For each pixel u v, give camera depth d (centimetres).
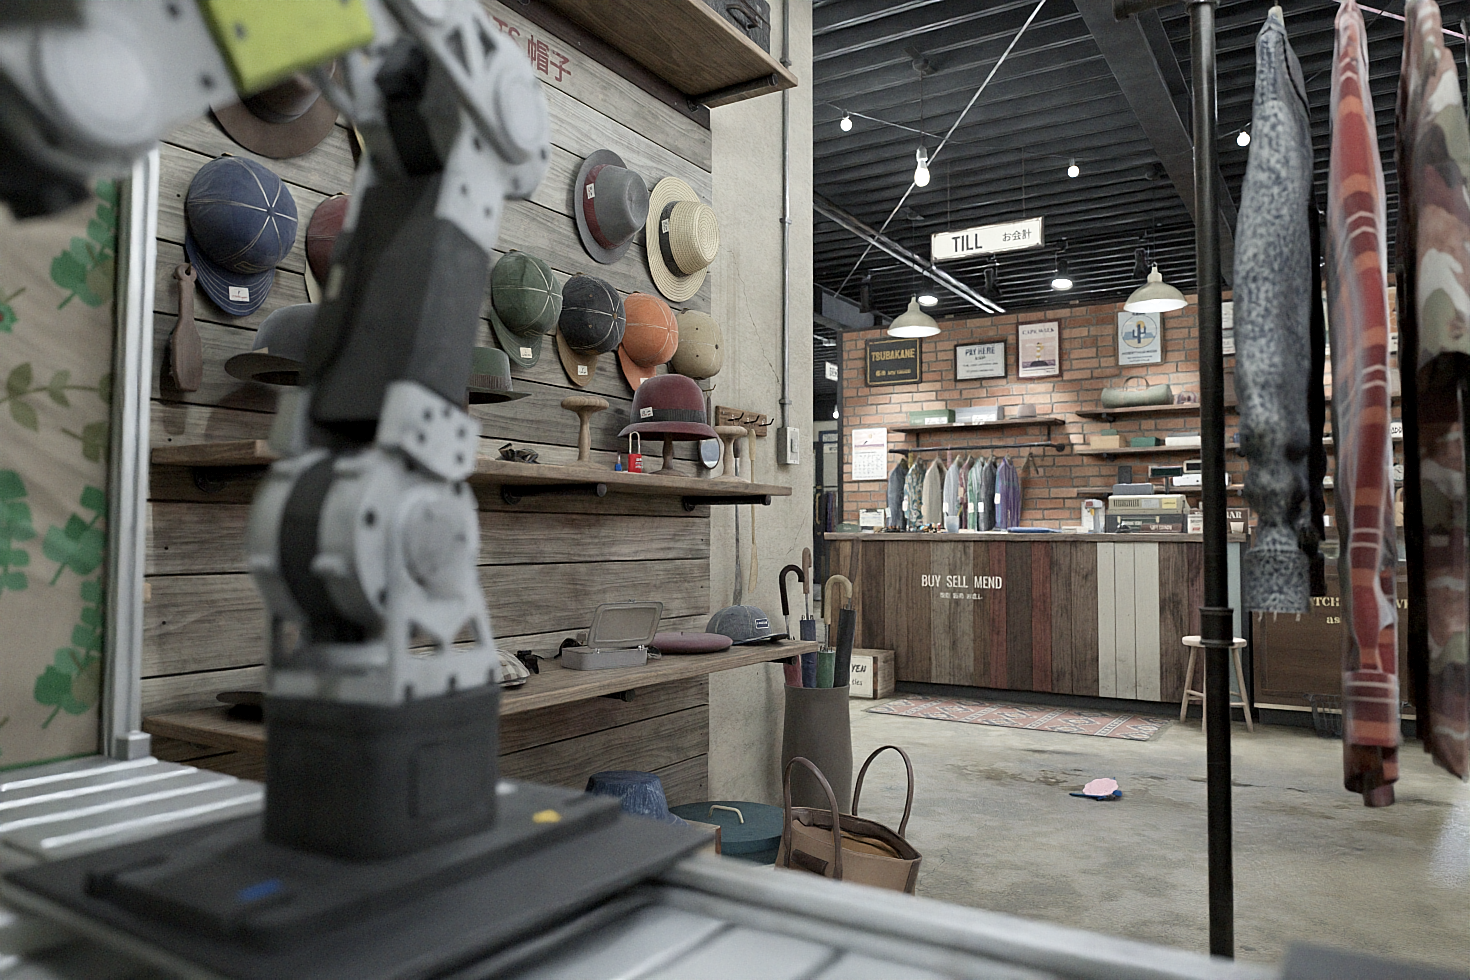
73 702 77.9
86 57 30.5
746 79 280.9
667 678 214.9
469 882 43.4
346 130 192.2
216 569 168.3
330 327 48.0
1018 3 381.4
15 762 74.5
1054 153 531.7
